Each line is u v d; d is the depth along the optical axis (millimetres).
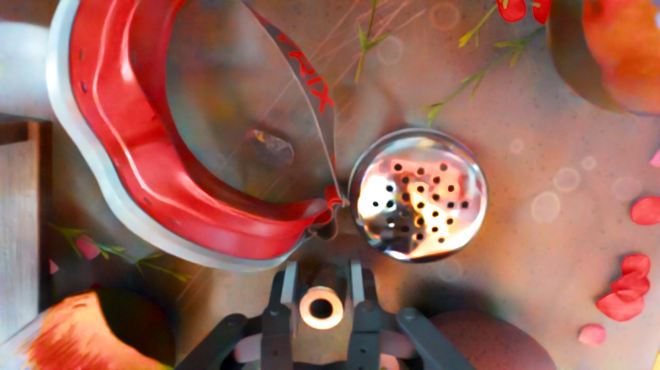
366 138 226
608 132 213
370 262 240
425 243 213
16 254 248
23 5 229
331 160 201
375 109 222
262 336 178
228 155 235
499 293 236
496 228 229
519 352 195
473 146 221
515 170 221
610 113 211
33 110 241
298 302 218
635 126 211
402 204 208
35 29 231
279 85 224
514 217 227
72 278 261
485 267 234
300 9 215
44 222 247
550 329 237
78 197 249
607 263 227
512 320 239
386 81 219
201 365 165
